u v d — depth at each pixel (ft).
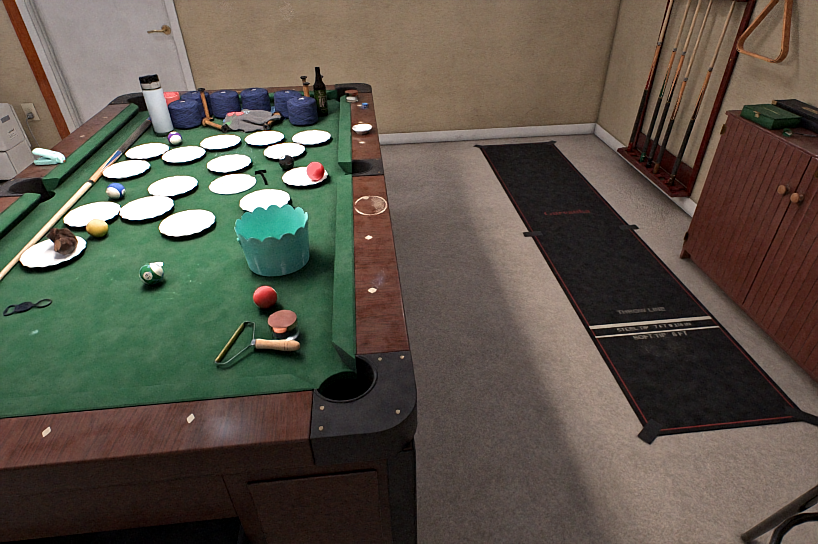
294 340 3.711
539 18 12.389
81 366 3.526
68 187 5.949
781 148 6.569
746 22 8.386
